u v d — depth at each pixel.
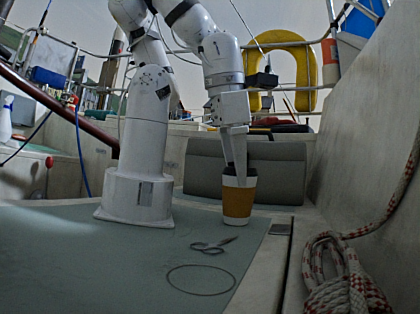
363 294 0.073
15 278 0.097
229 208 0.366
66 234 0.214
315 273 0.157
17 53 1.398
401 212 0.145
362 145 0.313
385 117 0.253
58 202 0.327
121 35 7.196
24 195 0.743
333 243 0.211
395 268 0.110
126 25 0.530
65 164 0.986
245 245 0.267
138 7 0.506
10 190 0.689
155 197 0.337
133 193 0.326
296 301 0.126
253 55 1.521
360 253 0.182
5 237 0.149
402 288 0.086
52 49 1.649
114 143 0.895
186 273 0.181
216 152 0.638
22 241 0.157
